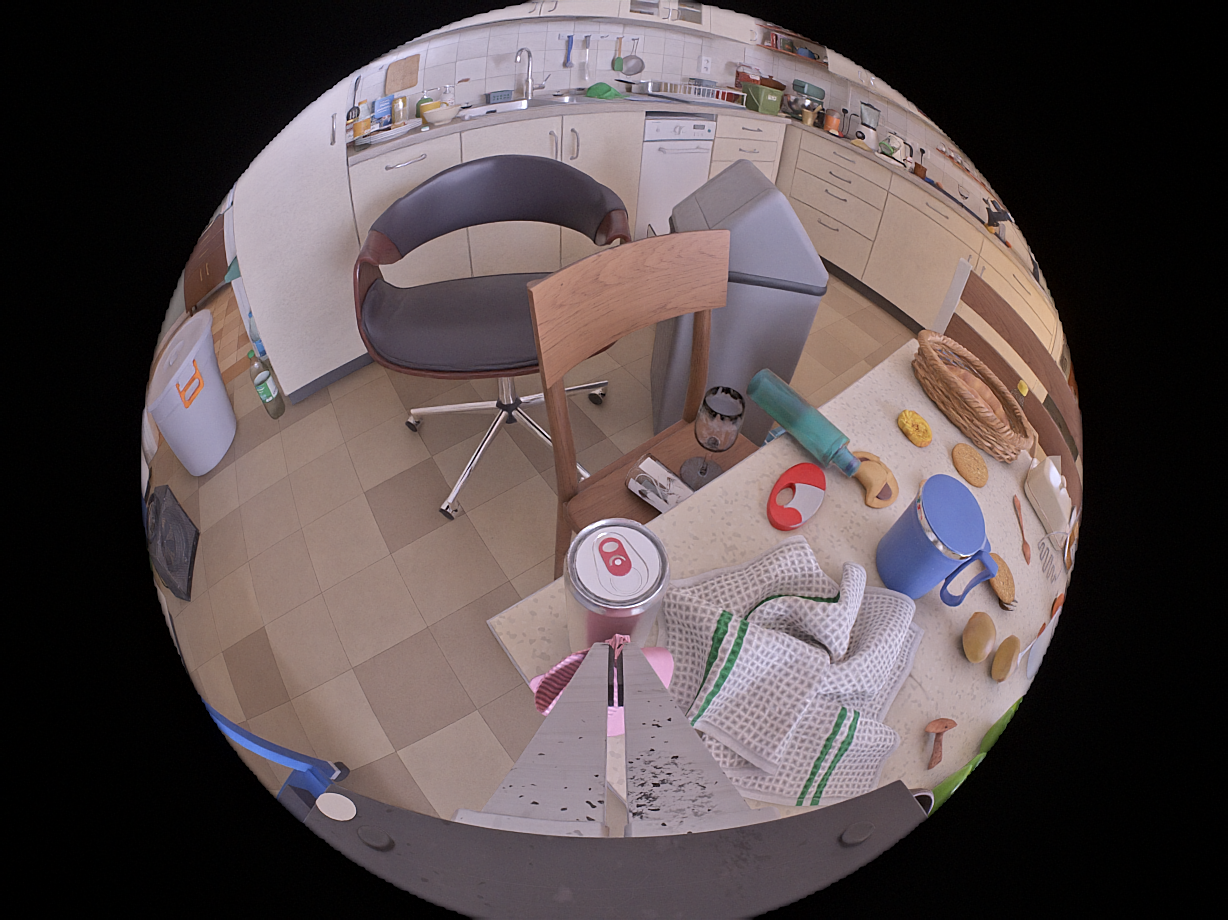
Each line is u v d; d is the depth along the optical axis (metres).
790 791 0.275
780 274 1.008
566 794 0.082
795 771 0.285
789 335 1.150
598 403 1.583
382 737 0.888
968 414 0.520
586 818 0.074
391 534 1.244
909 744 0.291
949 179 1.625
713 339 1.175
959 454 0.507
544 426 1.525
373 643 1.041
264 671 0.917
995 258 1.354
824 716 0.295
